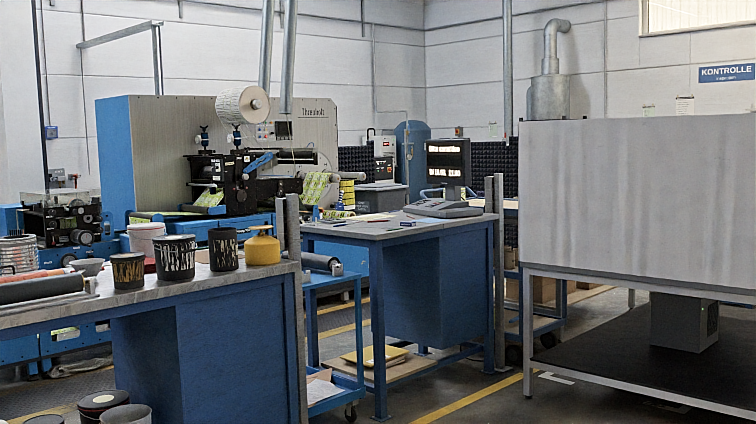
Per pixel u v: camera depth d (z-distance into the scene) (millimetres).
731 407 2913
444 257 3732
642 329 4056
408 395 3759
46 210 4192
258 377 2858
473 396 3713
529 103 8950
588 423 3317
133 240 2998
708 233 2898
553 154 3374
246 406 2823
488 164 7738
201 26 7804
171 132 5278
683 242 2973
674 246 3004
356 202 7174
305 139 6199
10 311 2151
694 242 2942
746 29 7219
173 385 2649
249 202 5191
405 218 3900
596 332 4030
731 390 3063
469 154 3877
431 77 10430
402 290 3932
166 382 2690
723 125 2810
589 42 8531
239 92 5203
